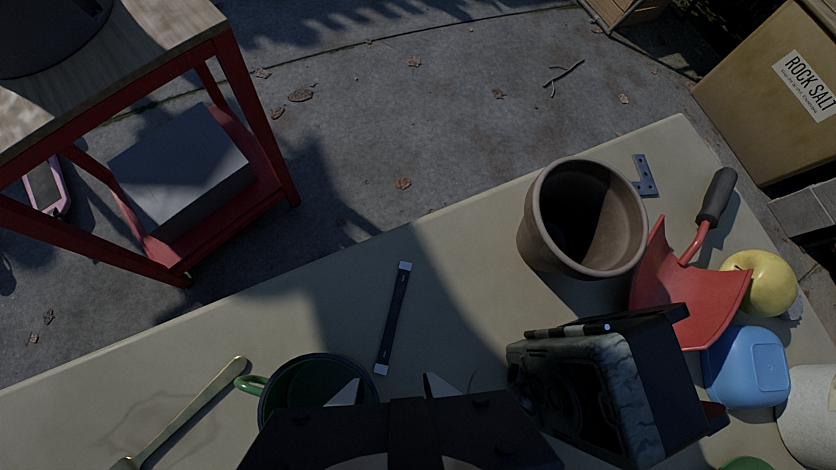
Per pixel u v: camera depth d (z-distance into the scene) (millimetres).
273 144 766
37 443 250
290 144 1182
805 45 1022
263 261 1041
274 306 317
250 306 315
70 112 381
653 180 409
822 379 296
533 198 272
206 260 1022
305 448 95
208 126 896
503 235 365
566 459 296
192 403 276
